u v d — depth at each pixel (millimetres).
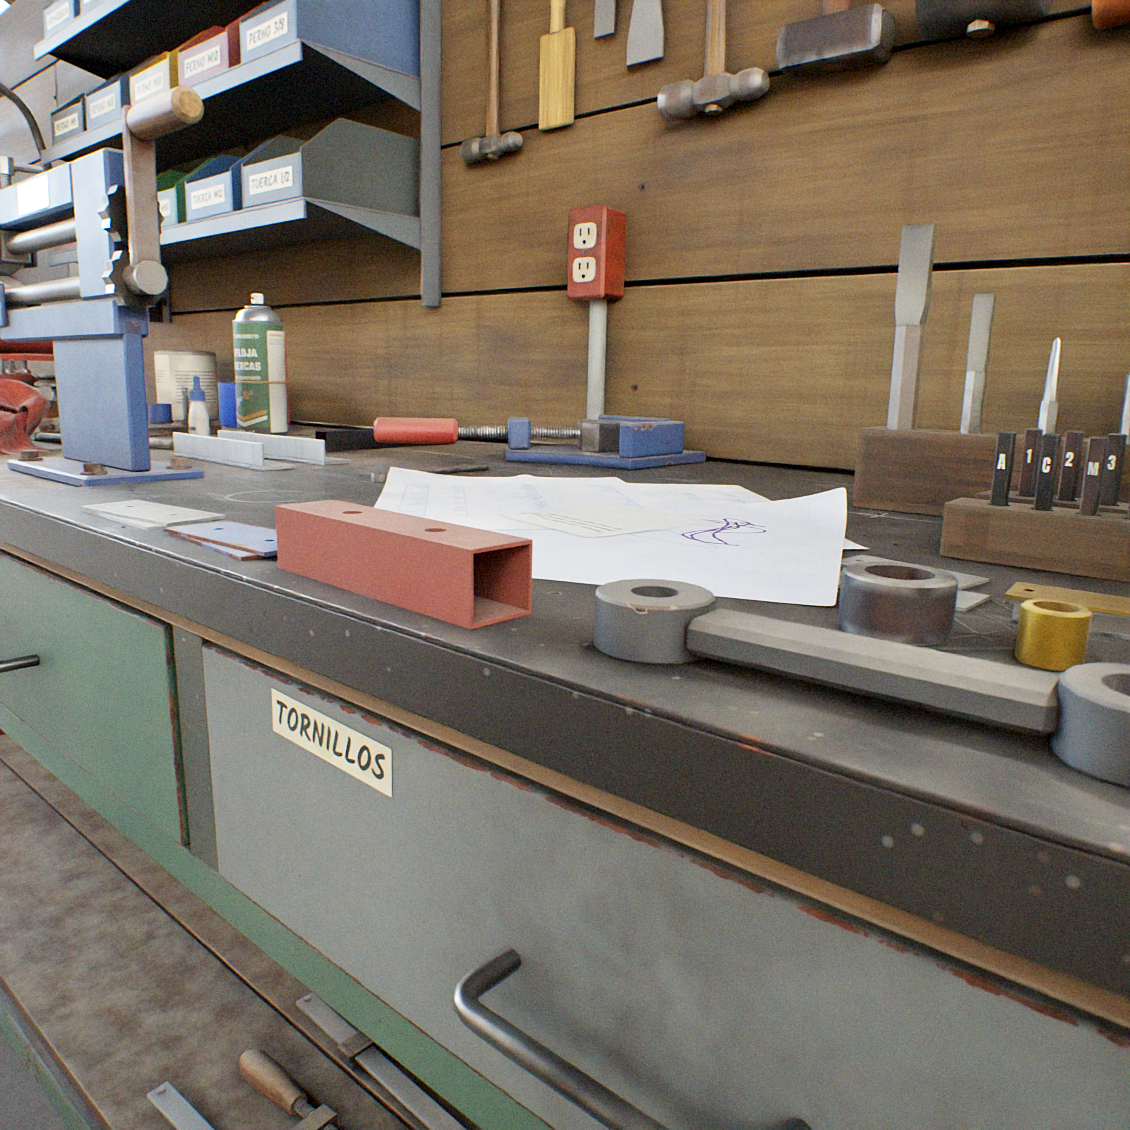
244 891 516
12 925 1115
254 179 1164
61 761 714
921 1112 248
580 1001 337
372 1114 847
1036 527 449
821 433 921
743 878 281
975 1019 234
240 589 403
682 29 958
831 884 227
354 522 370
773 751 229
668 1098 313
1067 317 755
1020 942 193
